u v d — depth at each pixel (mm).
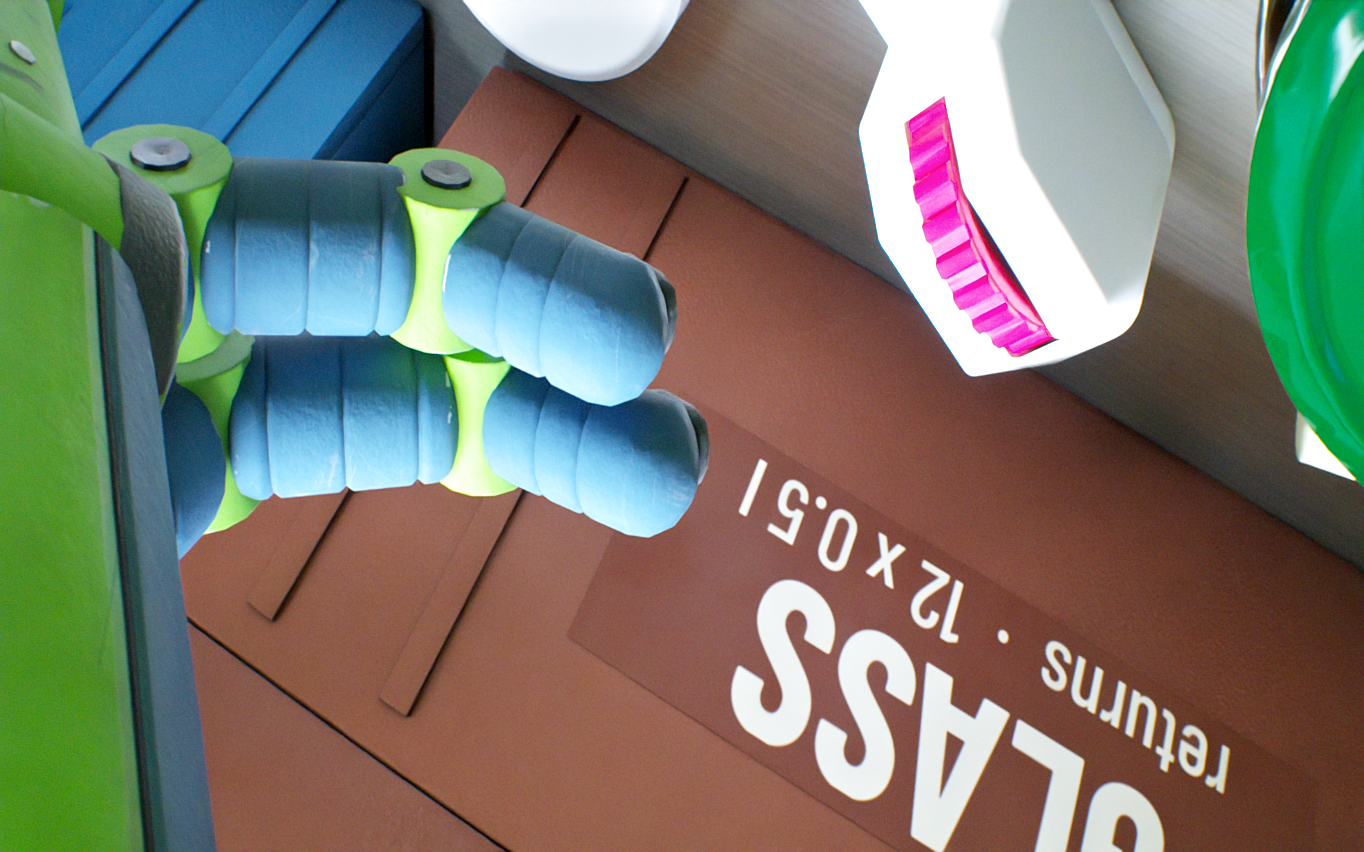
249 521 296
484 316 130
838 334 351
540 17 351
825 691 297
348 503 303
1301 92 120
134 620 59
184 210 118
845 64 331
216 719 271
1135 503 338
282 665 280
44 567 55
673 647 297
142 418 69
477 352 143
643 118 379
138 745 55
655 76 366
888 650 304
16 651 52
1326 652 323
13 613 53
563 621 296
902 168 261
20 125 73
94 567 58
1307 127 121
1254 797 298
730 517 316
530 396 141
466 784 273
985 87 242
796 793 283
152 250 78
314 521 297
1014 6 249
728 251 360
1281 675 317
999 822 286
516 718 282
